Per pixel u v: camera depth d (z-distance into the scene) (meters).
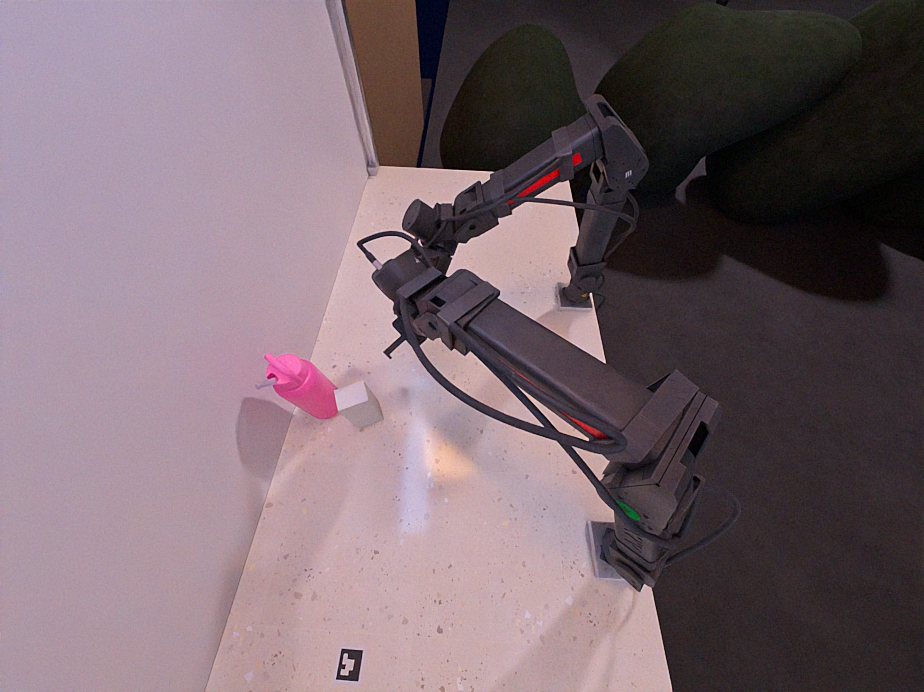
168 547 0.375
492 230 0.928
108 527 0.308
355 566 0.521
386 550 0.533
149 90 0.323
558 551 0.536
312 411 0.580
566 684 0.456
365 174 1.017
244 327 0.486
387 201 0.985
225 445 0.460
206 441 0.424
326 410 0.602
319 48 0.670
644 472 0.217
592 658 0.471
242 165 0.462
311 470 0.593
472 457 0.610
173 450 0.375
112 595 0.315
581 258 0.636
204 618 0.438
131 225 0.313
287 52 0.557
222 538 0.464
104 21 0.281
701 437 0.258
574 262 0.660
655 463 0.210
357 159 0.936
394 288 0.358
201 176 0.392
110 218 0.294
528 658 0.469
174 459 0.377
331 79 0.735
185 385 0.386
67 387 0.269
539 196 1.010
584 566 0.527
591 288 0.704
